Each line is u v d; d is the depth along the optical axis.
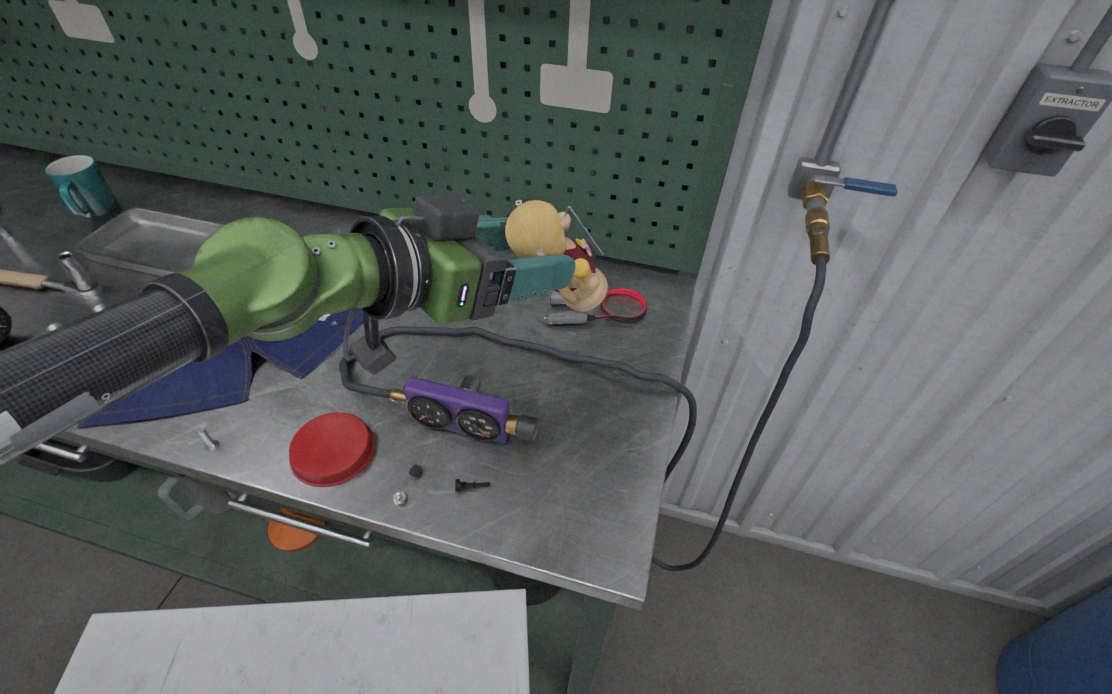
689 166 0.929
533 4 0.778
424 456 0.755
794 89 0.788
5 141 1.283
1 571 1.520
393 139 0.992
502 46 0.829
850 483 1.361
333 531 0.761
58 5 0.991
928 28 0.716
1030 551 1.352
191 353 0.282
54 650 1.389
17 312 0.931
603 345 0.909
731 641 1.439
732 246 0.987
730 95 0.789
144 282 0.991
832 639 1.448
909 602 1.517
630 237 1.048
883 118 0.801
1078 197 0.796
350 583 1.342
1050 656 1.229
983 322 0.970
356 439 0.749
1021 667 1.314
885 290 0.964
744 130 0.865
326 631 0.650
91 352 0.243
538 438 0.780
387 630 0.652
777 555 1.600
